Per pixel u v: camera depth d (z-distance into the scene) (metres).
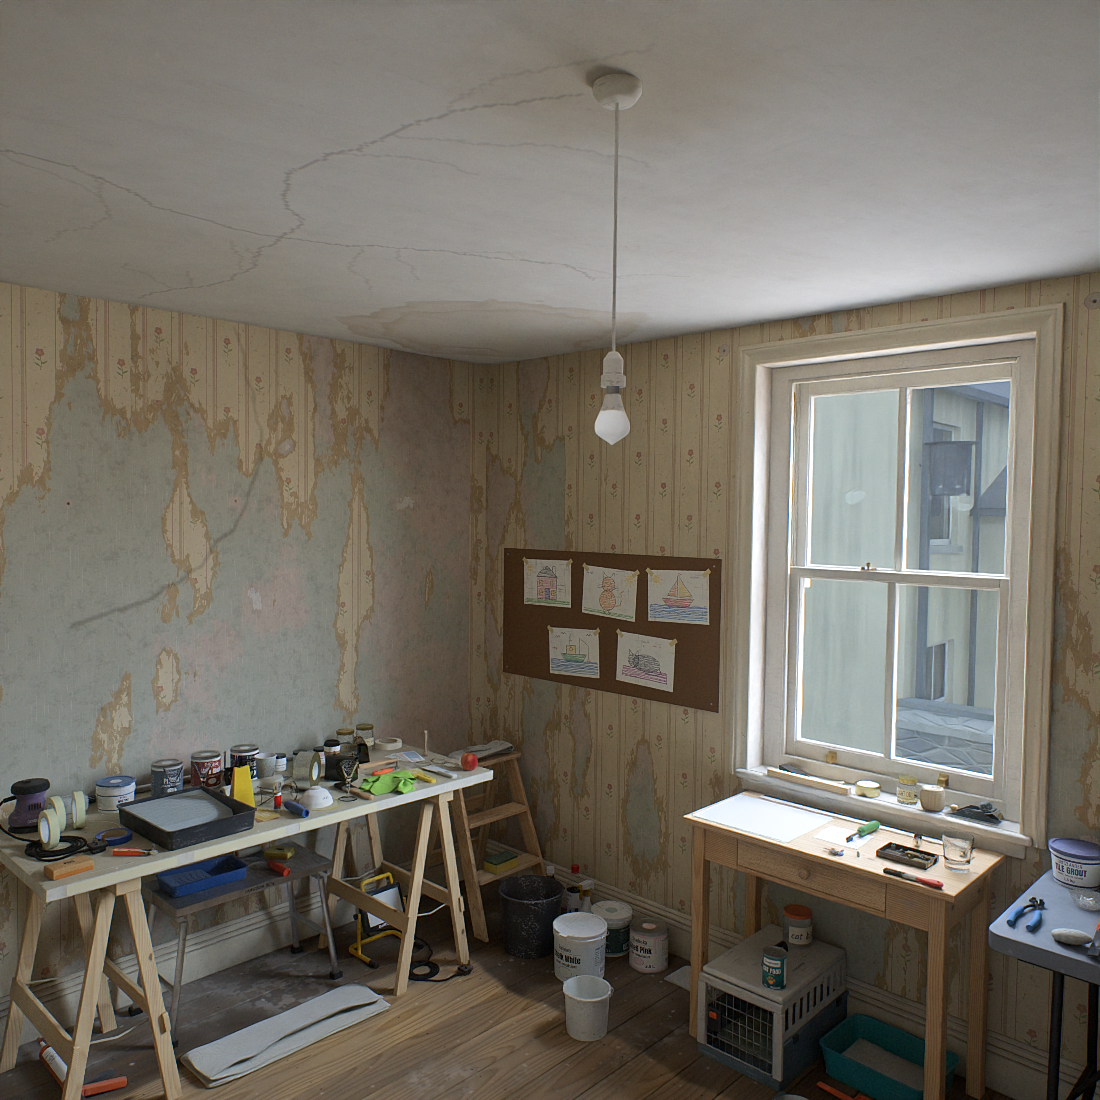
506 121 1.684
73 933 3.175
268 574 3.667
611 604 3.949
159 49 1.436
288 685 3.751
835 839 2.934
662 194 2.057
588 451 4.034
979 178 1.936
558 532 4.170
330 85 1.550
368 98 1.597
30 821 2.845
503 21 1.341
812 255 2.522
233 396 3.531
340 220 2.270
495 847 4.488
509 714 4.421
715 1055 3.019
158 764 3.200
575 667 4.104
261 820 2.986
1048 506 2.735
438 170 1.930
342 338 3.825
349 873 4.004
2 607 2.977
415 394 4.171
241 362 3.550
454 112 1.649
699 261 2.596
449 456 4.331
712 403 3.578
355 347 3.927
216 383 3.479
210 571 3.489
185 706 3.437
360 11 1.319
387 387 4.056
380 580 4.067
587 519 4.046
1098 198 2.047
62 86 1.567
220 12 1.327
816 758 3.436
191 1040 3.097
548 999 3.388
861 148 1.786
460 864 4.447
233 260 2.648
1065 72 1.472
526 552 4.309
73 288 3.012
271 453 3.657
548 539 4.215
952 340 2.926
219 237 2.426
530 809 4.333
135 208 2.200
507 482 4.399
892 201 2.083
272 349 3.644
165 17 1.342
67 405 3.098
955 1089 2.885
